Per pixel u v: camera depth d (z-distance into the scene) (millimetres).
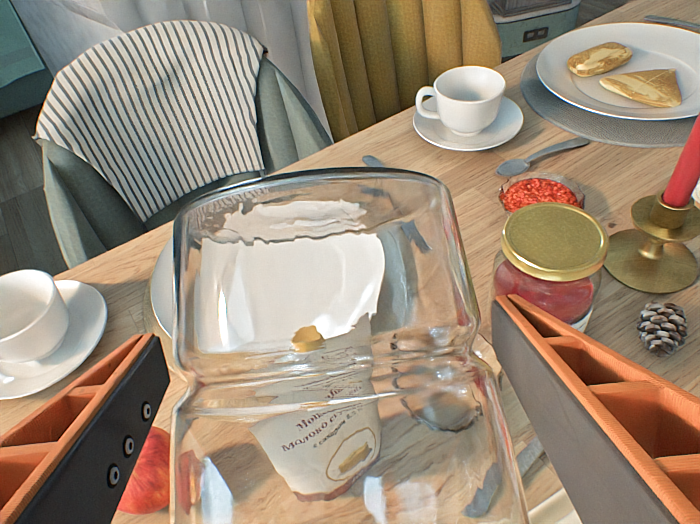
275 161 996
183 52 851
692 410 66
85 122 813
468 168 687
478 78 723
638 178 640
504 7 2038
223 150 970
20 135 2329
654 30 816
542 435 84
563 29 2118
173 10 1152
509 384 480
